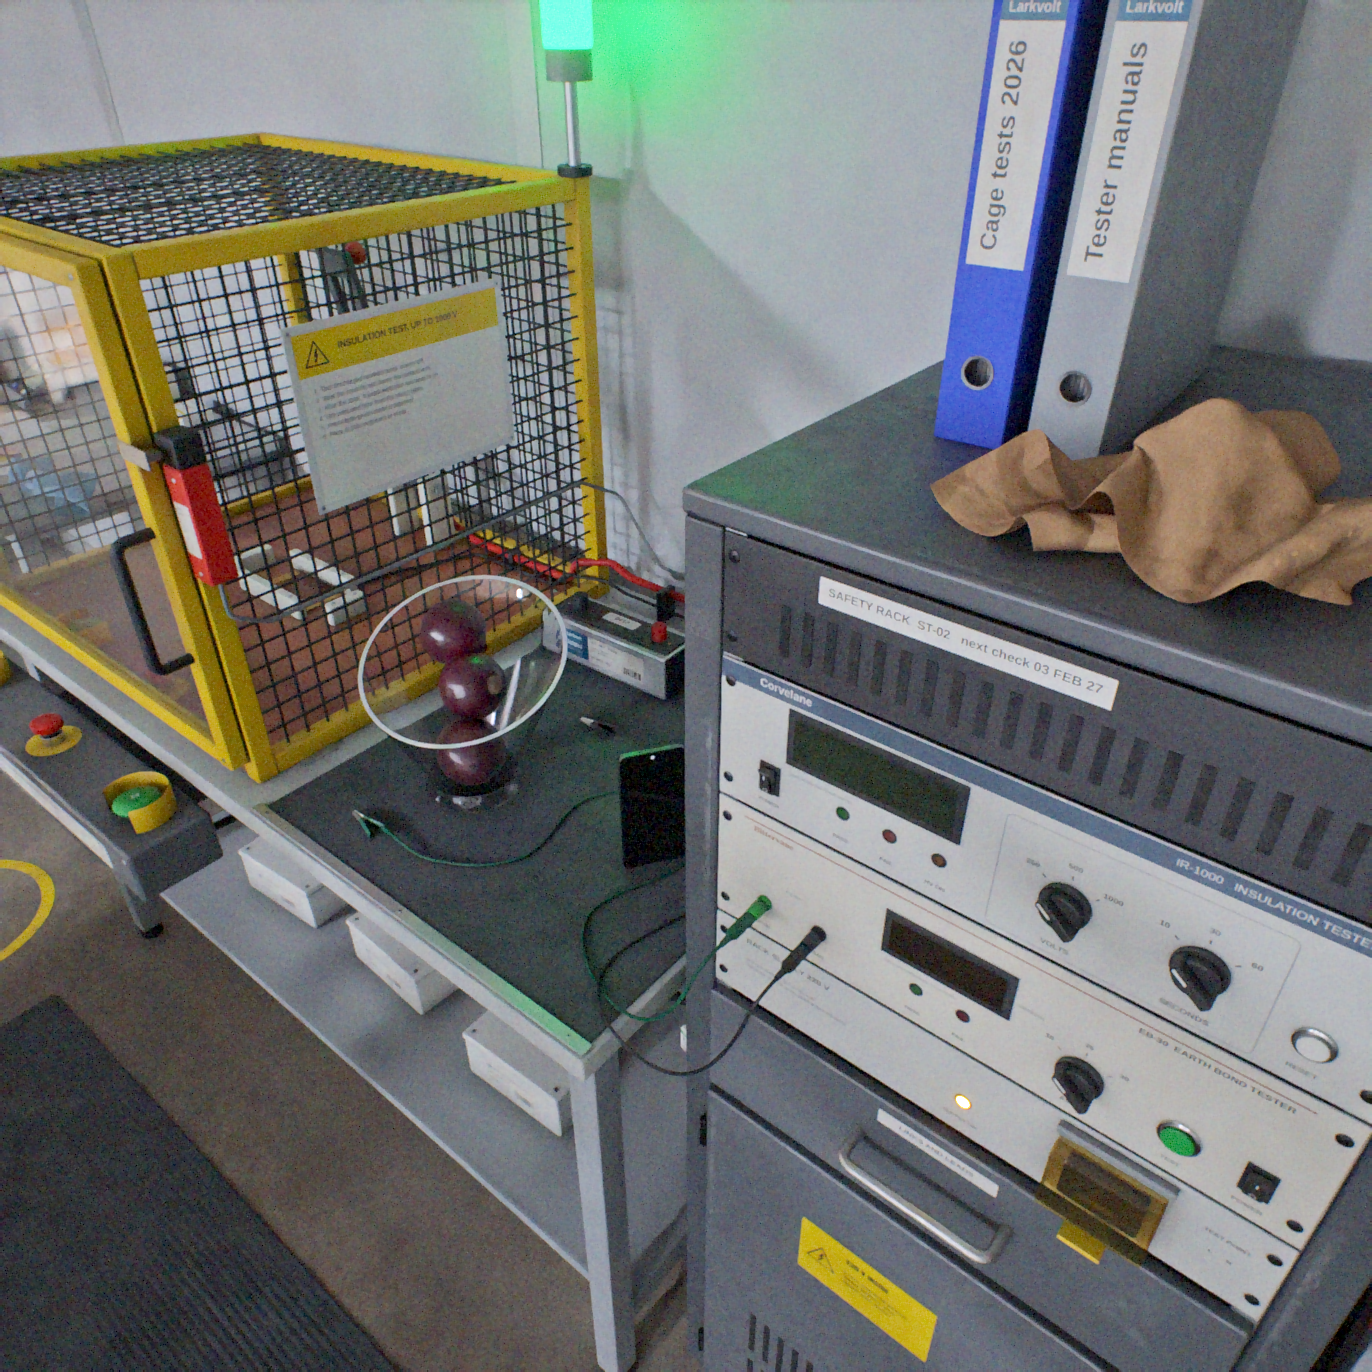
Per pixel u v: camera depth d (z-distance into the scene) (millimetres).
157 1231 1662
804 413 1450
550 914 1145
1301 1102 636
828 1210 1020
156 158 1627
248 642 1605
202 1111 1842
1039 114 676
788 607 726
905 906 783
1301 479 620
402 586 1422
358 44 1693
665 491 1688
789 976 916
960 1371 994
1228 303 1064
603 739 1412
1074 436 761
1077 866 665
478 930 1126
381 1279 1603
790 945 895
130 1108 1843
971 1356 970
